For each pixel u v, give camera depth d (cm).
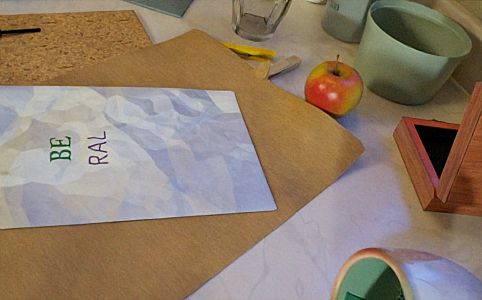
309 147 49.0
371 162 50.6
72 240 36.7
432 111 59.8
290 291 37.7
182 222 40.0
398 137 53.2
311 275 39.2
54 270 34.6
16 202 37.8
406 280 28.9
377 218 45.1
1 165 40.1
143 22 60.2
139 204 40.2
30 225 36.6
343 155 48.6
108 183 41.1
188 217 40.5
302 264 39.7
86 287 34.3
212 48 57.4
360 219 44.6
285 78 58.1
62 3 59.3
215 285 36.7
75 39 54.2
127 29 57.8
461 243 45.2
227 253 38.8
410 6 63.3
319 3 73.7
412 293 28.3
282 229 41.9
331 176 47.3
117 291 34.5
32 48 51.5
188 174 43.7
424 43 64.7
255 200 43.0
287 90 56.5
